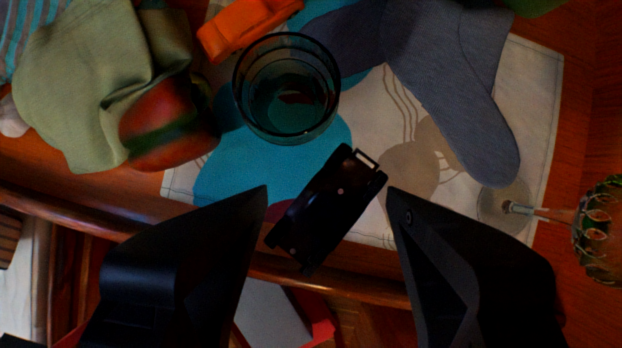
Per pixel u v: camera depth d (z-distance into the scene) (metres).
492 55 0.338
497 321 0.067
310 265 0.125
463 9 0.318
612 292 0.265
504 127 0.344
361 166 0.130
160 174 0.350
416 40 0.335
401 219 0.123
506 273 0.069
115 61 0.283
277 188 0.350
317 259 0.125
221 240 0.099
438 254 0.090
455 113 0.340
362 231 0.352
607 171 0.309
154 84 0.303
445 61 0.338
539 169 0.350
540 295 0.066
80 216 0.315
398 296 0.316
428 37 0.333
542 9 0.309
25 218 0.635
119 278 0.073
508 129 0.344
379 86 0.346
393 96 0.346
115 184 0.350
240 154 0.349
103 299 0.074
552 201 0.352
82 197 0.351
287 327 0.978
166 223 0.097
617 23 0.300
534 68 0.345
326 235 0.129
